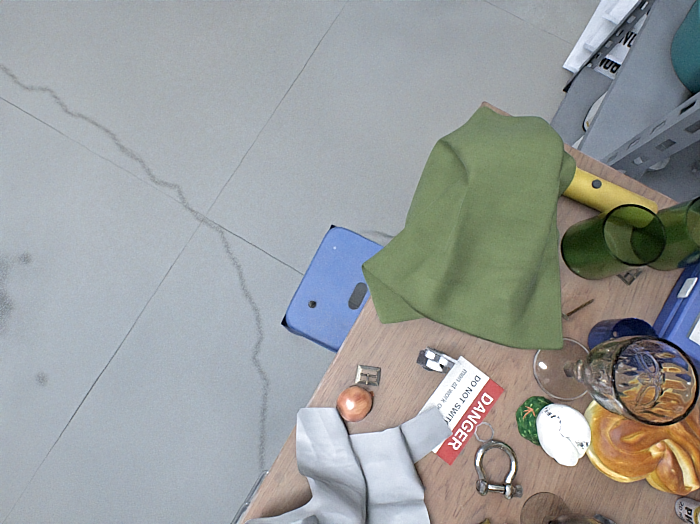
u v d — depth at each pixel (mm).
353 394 513
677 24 938
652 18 940
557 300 562
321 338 886
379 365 554
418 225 562
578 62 1423
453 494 529
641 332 541
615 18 1217
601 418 509
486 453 537
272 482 531
